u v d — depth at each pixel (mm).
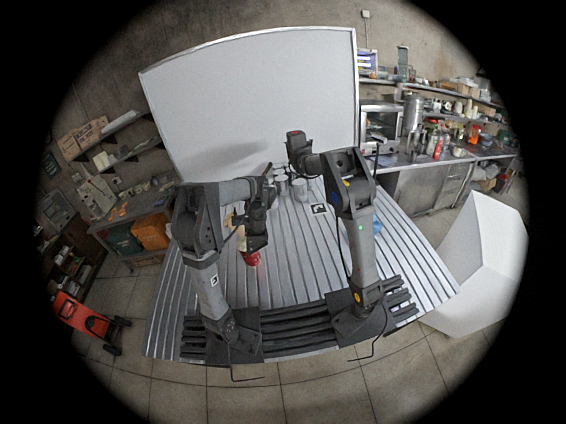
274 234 821
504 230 536
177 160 1051
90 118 1051
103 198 1413
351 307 461
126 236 1506
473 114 1239
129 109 1161
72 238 1510
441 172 1410
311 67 797
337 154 339
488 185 1670
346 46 710
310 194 1009
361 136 1237
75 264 1593
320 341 424
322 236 784
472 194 813
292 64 779
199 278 319
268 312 513
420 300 461
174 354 436
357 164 361
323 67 800
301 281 624
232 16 858
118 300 1510
